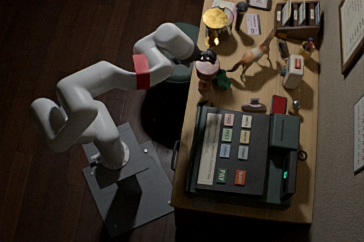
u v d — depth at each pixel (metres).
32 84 2.492
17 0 2.746
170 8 2.744
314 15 1.690
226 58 1.711
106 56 2.584
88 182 2.261
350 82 1.289
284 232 1.817
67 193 2.243
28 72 2.523
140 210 2.215
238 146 1.432
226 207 1.477
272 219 1.468
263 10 1.816
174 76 1.953
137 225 2.182
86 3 2.742
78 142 1.287
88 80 1.098
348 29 1.330
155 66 1.153
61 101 1.080
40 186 2.249
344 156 1.248
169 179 2.301
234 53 1.722
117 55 2.589
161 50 1.188
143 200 2.237
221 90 1.654
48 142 1.093
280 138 1.410
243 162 1.407
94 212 2.210
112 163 1.625
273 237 2.026
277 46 1.745
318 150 1.554
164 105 2.355
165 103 2.359
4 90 2.469
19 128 2.377
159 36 1.173
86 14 2.706
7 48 2.588
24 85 2.487
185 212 1.635
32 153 2.321
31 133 2.368
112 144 1.414
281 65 1.710
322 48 1.697
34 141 2.350
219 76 1.610
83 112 1.058
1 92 2.463
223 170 1.395
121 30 2.663
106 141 1.382
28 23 2.669
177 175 1.516
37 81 2.501
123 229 2.170
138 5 2.745
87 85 1.096
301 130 1.602
